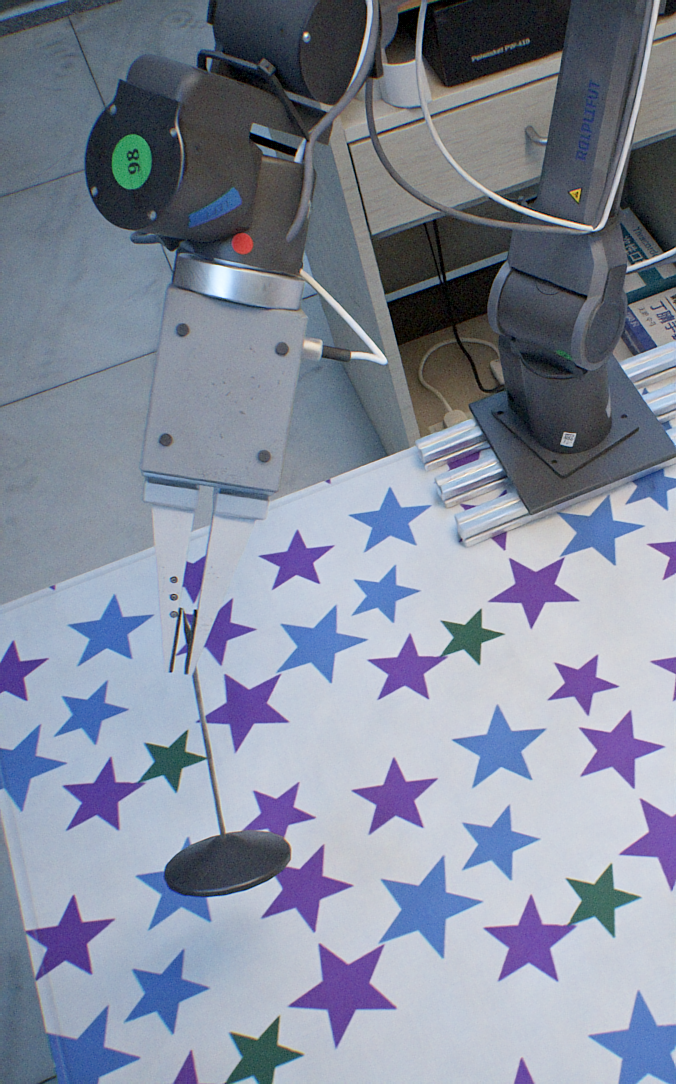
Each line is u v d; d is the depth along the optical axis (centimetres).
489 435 109.2
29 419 238.8
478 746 95.2
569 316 95.7
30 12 320.3
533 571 104.0
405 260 233.4
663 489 107.8
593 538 105.5
